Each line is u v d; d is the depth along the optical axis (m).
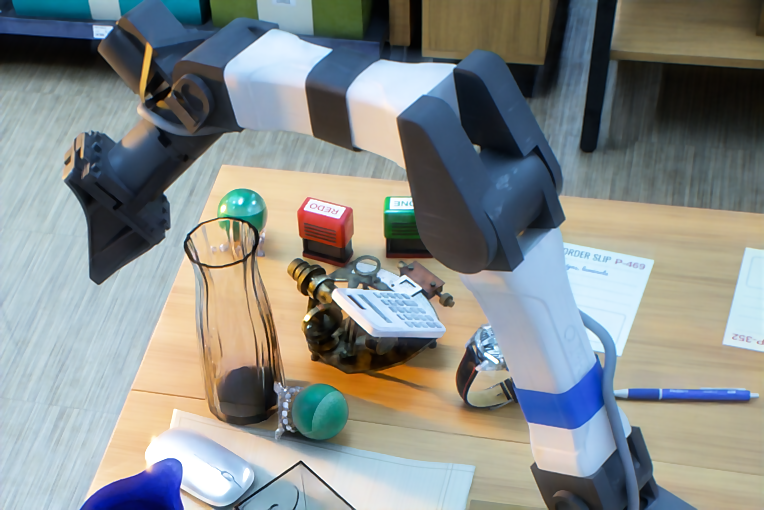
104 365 2.622
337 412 1.258
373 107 0.937
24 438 2.535
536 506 1.226
